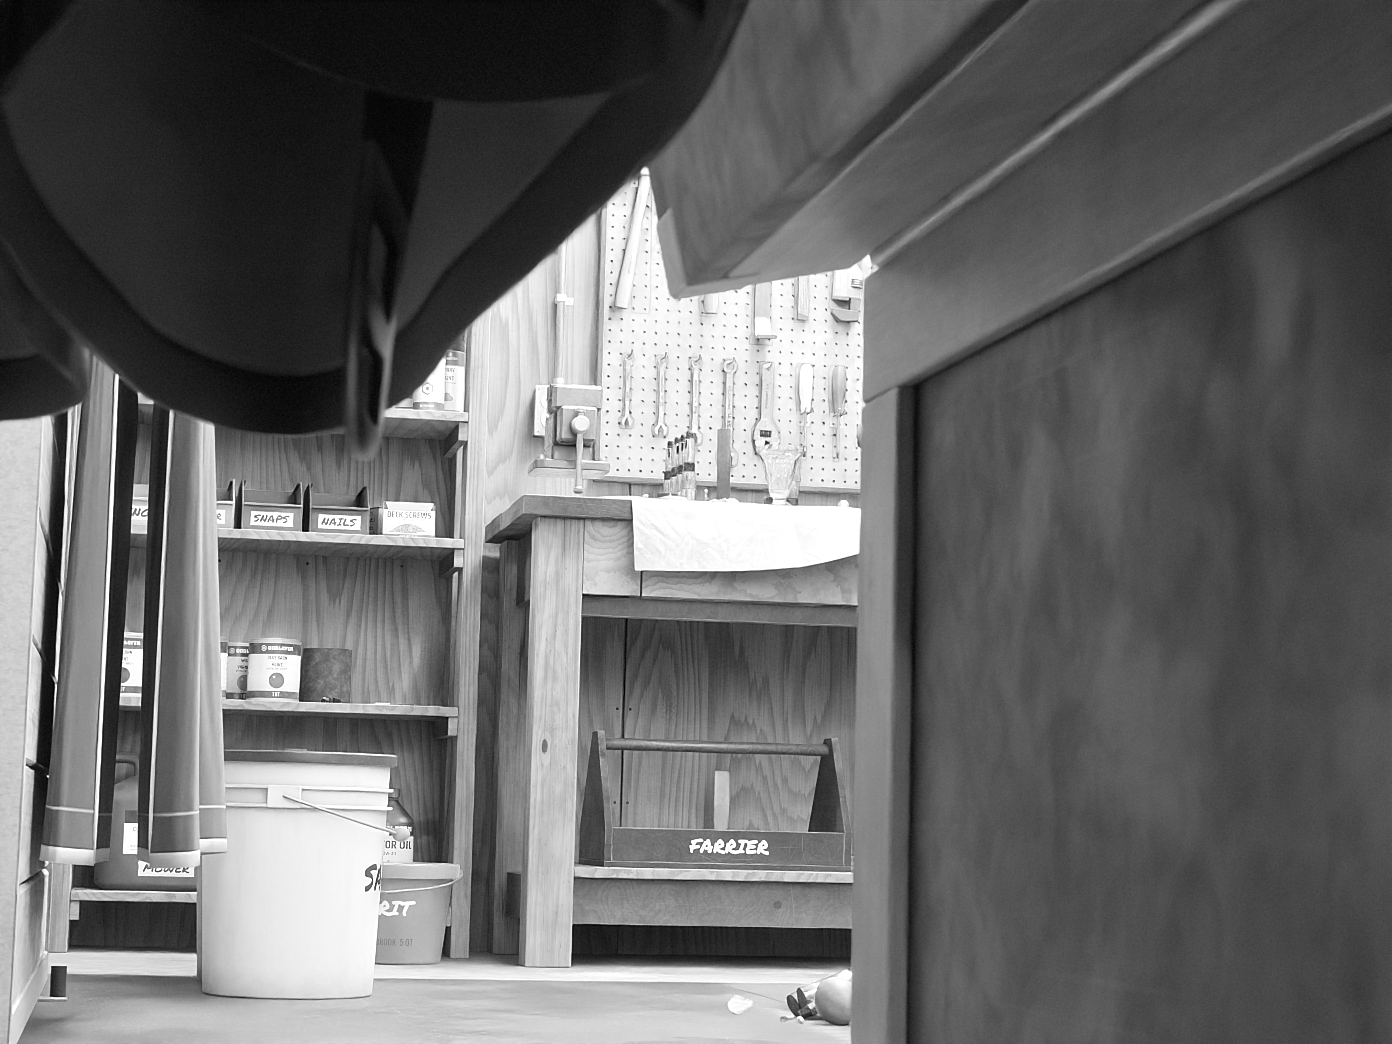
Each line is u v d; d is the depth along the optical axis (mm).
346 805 4051
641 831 5227
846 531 5183
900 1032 944
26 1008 3039
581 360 5790
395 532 5427
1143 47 726
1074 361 809
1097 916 767
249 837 4021
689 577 5201
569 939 5075
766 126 841
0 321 769
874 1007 959
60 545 3645
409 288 732
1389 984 588
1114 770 759
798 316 5859
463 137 653
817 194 854
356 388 555
